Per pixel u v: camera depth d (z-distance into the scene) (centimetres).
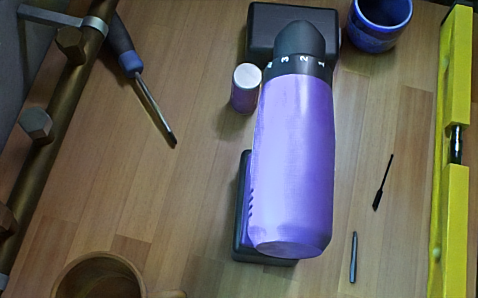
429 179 61.0
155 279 54.7
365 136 62.6
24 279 53.8
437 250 56.3
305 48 40.6
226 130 61.7
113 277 53.6
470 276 56.9
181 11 67.8
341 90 64.8
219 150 60.7
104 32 55.3
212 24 67.4
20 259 54.6
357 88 65.1
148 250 55.8
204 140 61.1
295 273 55.8
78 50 50.2
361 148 61.9
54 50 64.4
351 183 60.2
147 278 54.6
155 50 65.3
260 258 52.9
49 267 54.4
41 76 62.9
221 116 62.4
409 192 60.2
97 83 63.0
